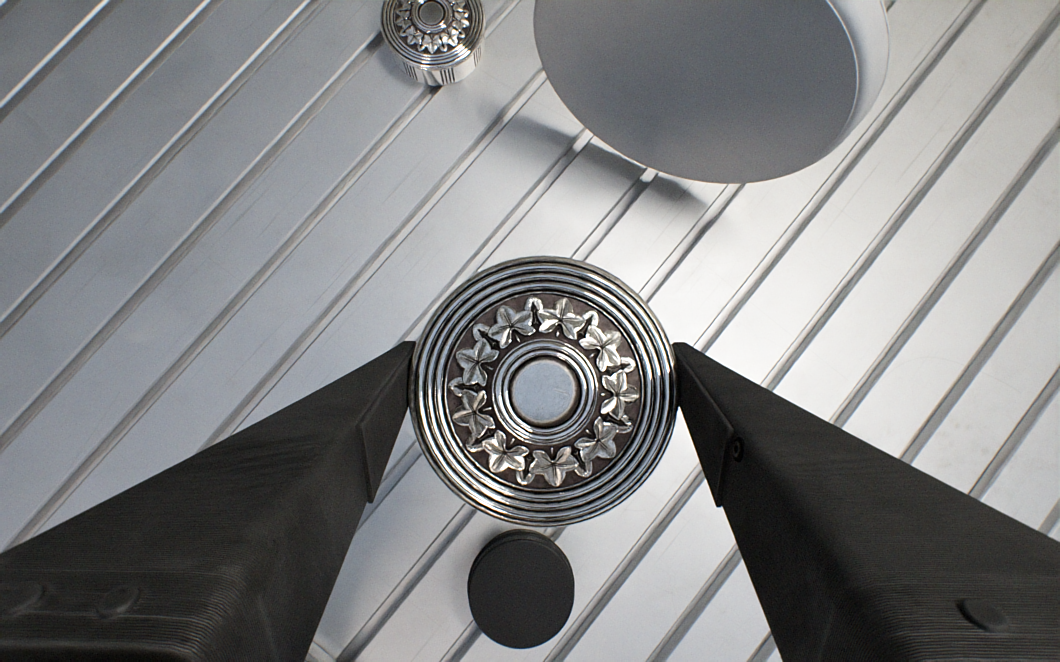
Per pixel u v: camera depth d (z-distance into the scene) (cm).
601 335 14.8
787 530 8.7
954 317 40.8
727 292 40.4
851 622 6.9
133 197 40.4
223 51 40.6
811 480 9.1
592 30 29.0
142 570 7.2
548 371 14.5
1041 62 42.9
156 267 39.0
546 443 14.4
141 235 39.1
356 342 39.0
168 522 8.1
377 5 41.3
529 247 40.1
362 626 37.3
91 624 6.4
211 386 38.4
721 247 40.6
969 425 40.2
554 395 14.4
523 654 37.6
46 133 39.5
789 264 40.7
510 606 34.6
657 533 39.0
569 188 40.6
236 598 7.0
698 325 40.1
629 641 37.9
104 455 38.8
